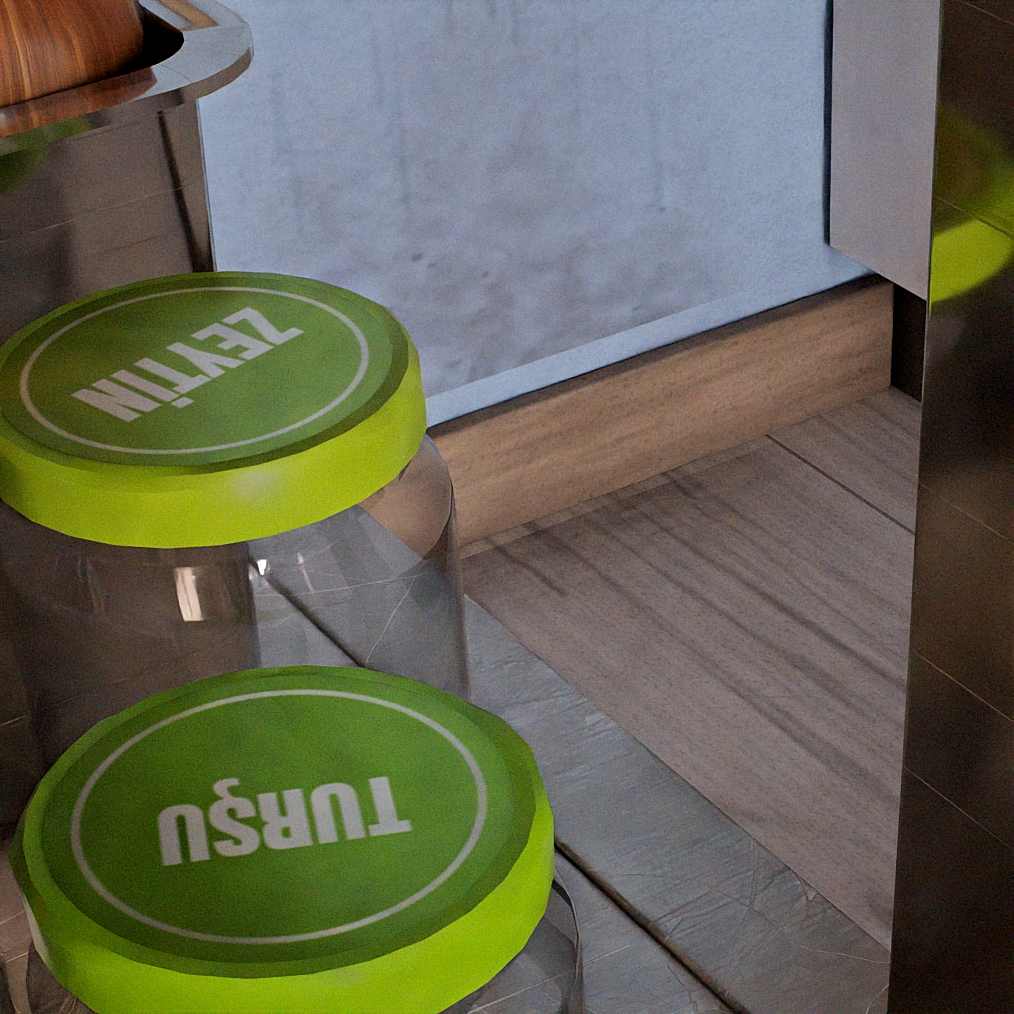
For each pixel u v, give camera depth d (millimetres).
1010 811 419
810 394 1153
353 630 664
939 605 412
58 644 576
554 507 1106
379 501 1051
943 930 454
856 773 954
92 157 509
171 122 514
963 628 408
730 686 1002
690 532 1093
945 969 459
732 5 1023
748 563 1071
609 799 603
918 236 1058
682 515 1104
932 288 378
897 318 1158
